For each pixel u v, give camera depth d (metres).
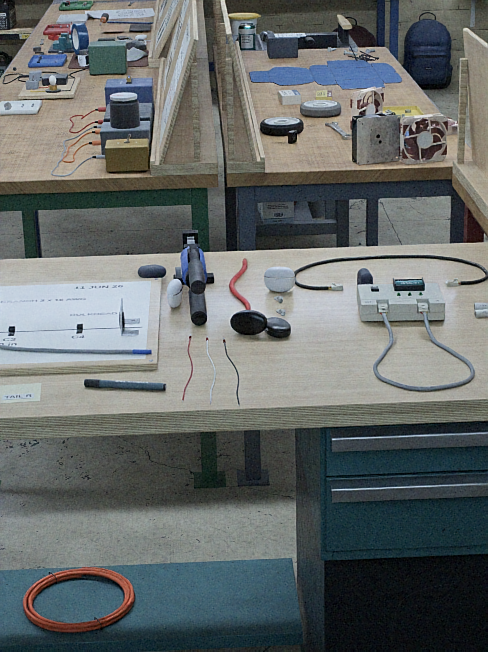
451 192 3.528
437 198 6.487
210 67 9.056
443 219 6.157
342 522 2.213
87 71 4.860
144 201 3.502
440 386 2.141
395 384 2.157
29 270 2.754
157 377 2.218
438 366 2.233
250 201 3.506
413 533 2.226
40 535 3.547
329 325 2.421
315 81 4.573
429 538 2.231
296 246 5.831
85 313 2.474
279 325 2.368
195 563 3.051
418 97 4.287
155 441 4.060
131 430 2.100
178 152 3.548
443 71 8.850
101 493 3.758
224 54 3.958
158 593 2.937
